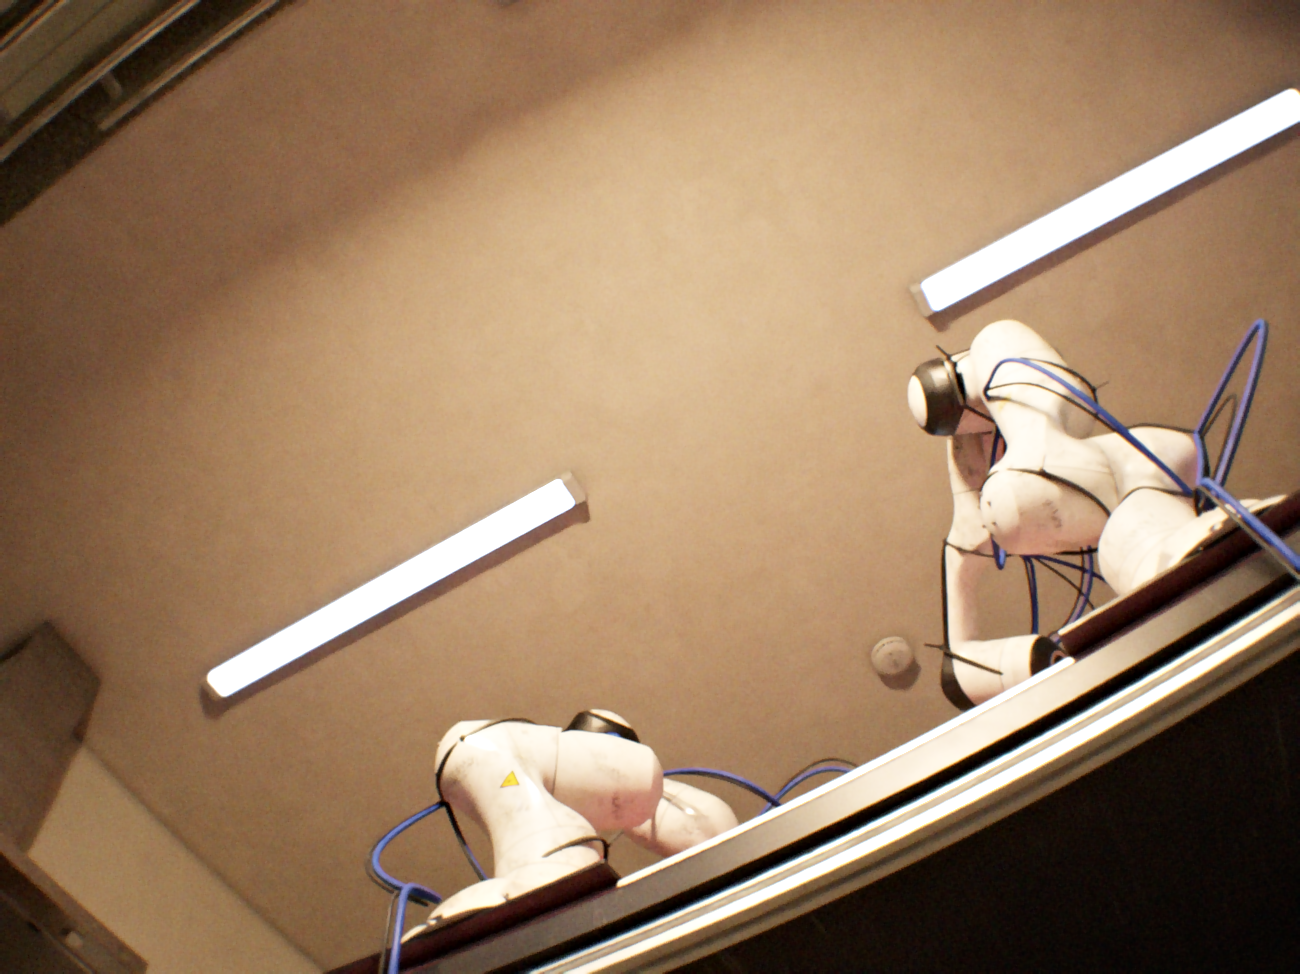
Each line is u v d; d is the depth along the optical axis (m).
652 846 1.457
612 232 2.361
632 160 2.292
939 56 2.221
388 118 2.210
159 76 0.551
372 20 2.111
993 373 1.131
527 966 0.767
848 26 2.183
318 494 2.591
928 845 0.695
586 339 2.467
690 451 2.608
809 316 2.477
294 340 2.415
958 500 1.425
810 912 0.760
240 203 2.263
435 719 2.912
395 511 2.626
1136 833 0.756
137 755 2.920
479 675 2.856
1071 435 1.128
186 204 2.251
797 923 0.764
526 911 0.813
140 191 2.226
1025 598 2.871
